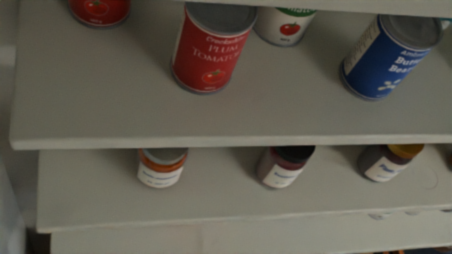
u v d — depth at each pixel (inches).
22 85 20.18
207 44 19.03
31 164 42.97
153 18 23.42
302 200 33.23
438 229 48.66
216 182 32.38
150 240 41.52
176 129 20.89
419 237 47.73
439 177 36.82
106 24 22.21
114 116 20.49
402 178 35.99
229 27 18.60
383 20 20.72
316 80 23.96
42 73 20.66
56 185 29.81
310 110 23.01
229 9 19.08
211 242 42.67
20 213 52.47
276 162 30.25
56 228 28.70
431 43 20.84
